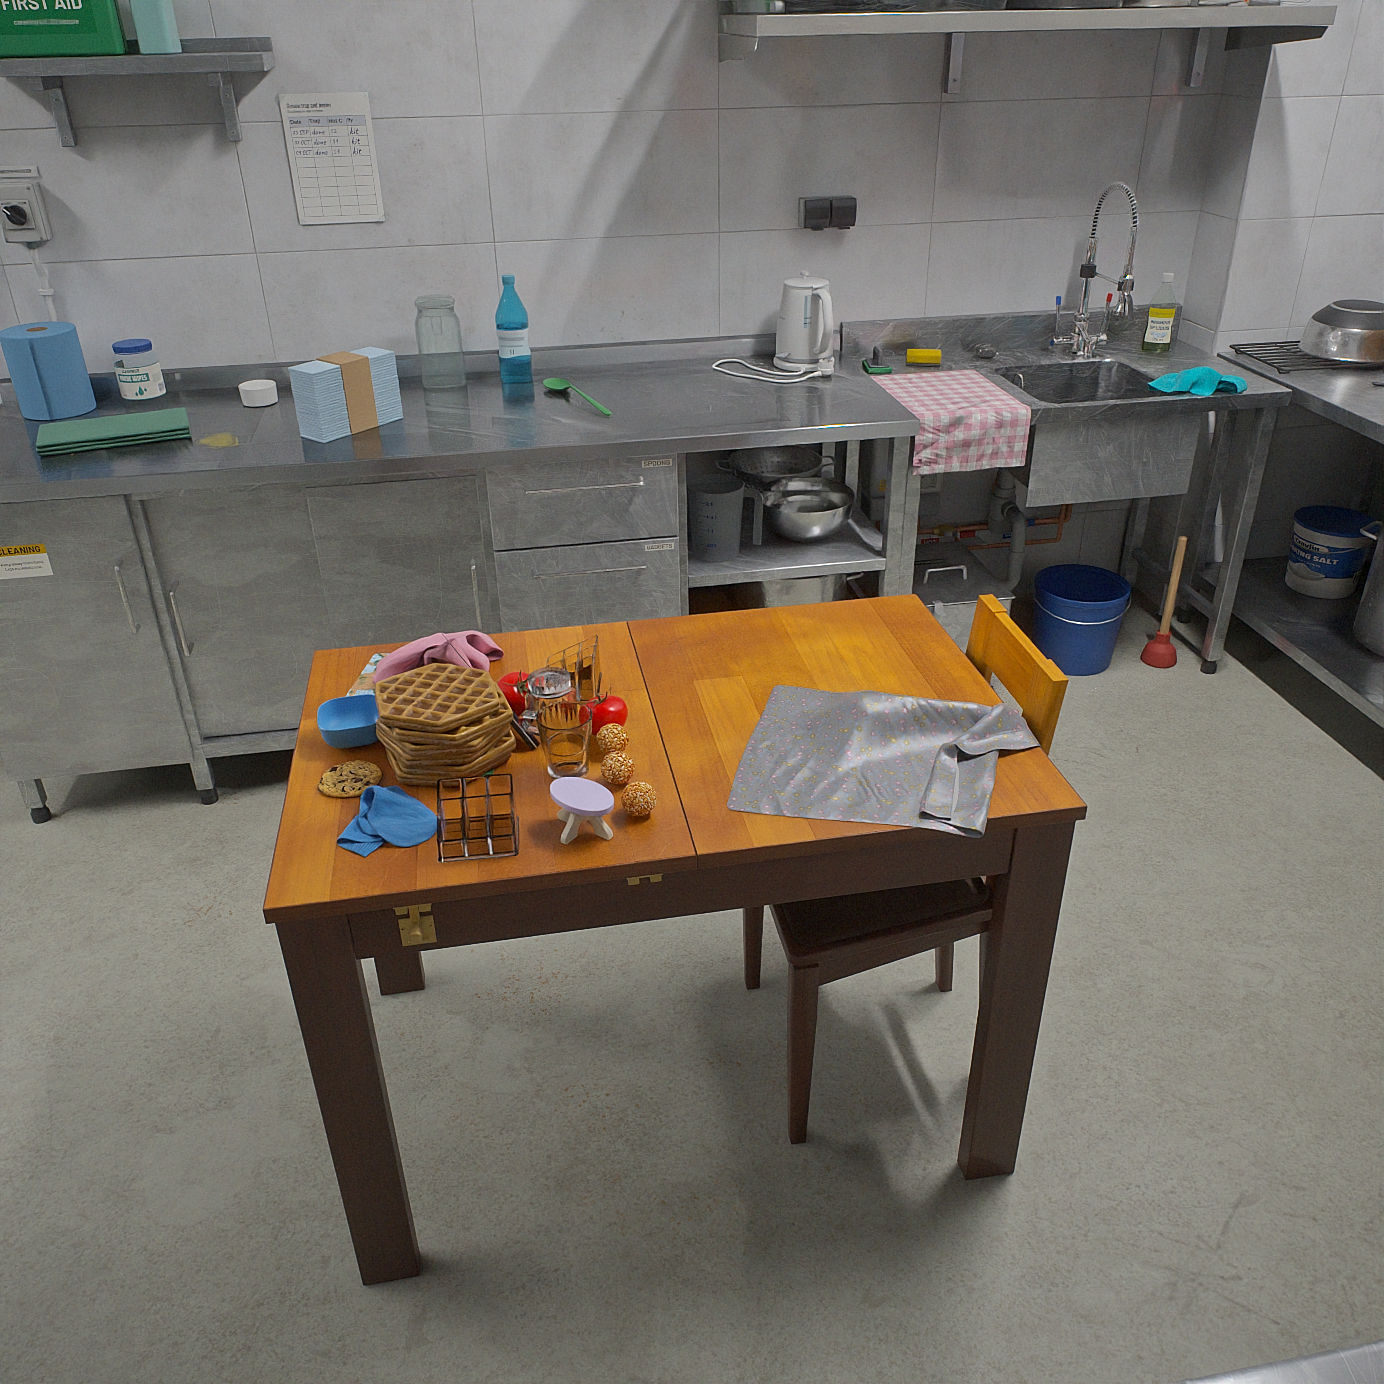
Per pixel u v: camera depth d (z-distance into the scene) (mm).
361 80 2895
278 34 2819
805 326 3146
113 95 2817
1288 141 3191
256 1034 2334
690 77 3024
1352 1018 2330
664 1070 2240
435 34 2877
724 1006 2381
